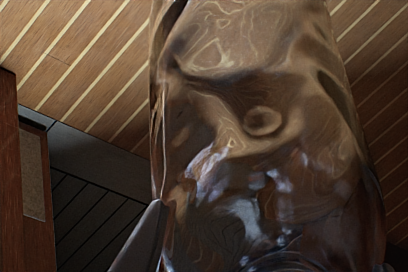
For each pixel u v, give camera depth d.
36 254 1.543
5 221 1.425
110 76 1.656
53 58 1.598
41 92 1.652
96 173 1.843
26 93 1.647
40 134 1.693
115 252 2.059
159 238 0.135
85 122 1.731
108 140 1.781
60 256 2.029
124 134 1.777
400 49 1.752
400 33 1.720
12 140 1.522
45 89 1.649
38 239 1.563
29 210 1.579
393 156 1.997
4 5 1.495
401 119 1.908
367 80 1.799
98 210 1.935
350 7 1.646
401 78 1.814
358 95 1.826
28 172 1.622
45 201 1.618
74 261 2.053
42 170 1.650
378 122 1.901
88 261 2.064
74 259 2.048
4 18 1.514
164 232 0.137
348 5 1.642
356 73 1.778
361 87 1.811
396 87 1.831
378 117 1.889
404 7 1.673
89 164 1.819
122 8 1.545
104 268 2.096
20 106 1.665
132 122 1.756
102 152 1.800
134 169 1.857
